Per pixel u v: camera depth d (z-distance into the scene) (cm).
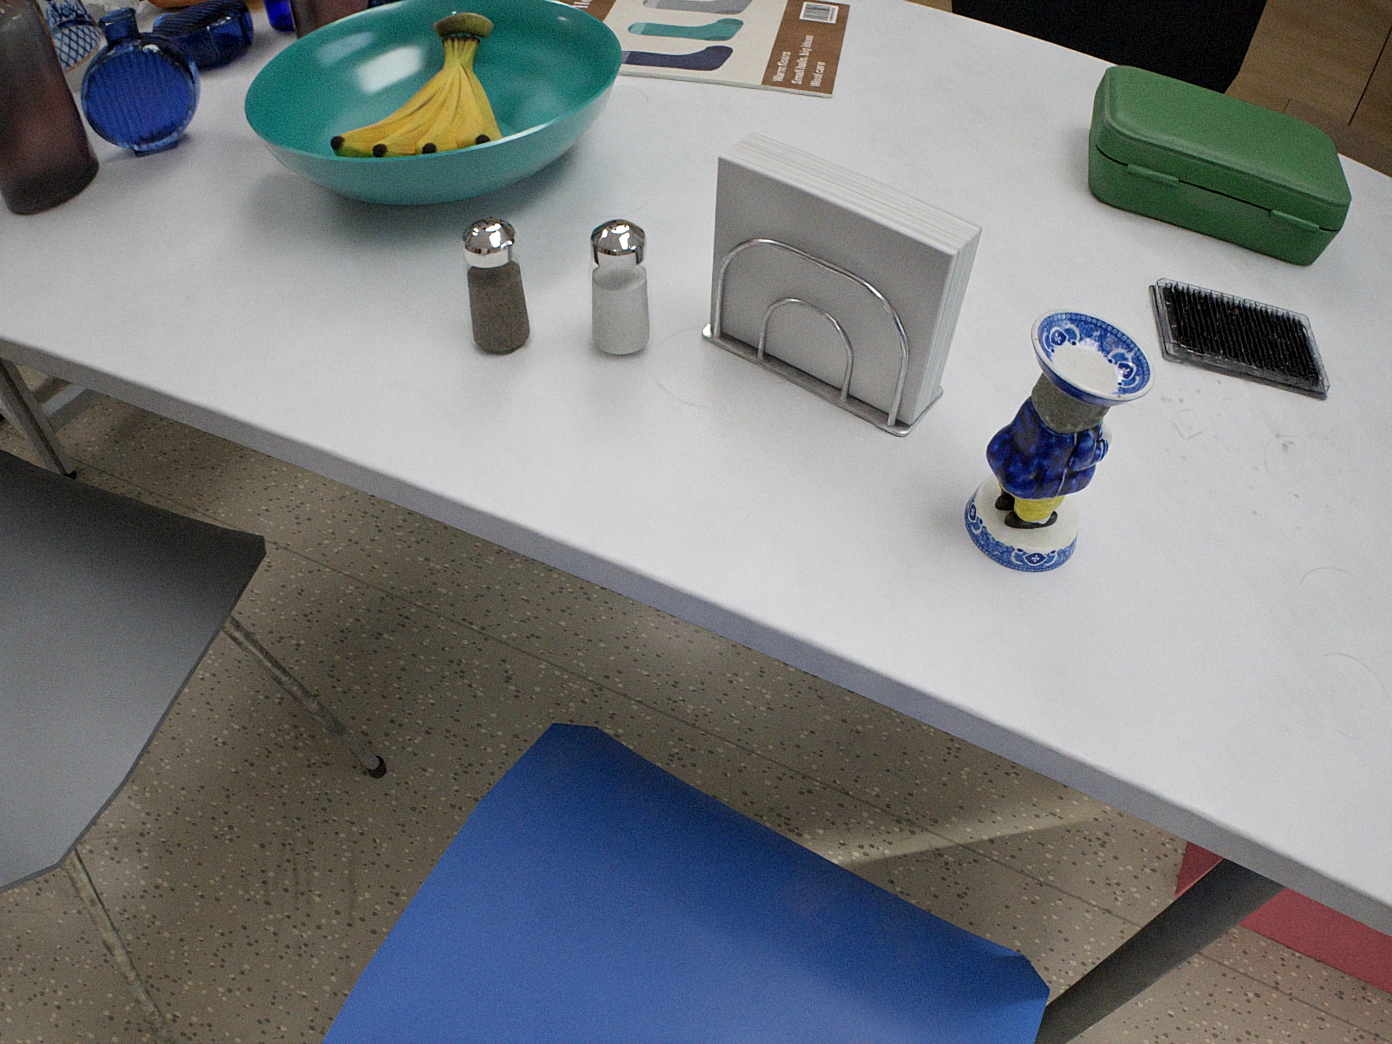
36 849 80.2
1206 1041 116.3
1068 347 47.4
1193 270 69.7
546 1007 74.8
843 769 133.5
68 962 121.4
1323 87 180.6
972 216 71.7
